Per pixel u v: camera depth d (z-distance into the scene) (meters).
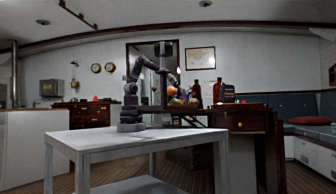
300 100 3.289
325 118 2.842
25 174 2.289
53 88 3.841
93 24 3.213
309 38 3.378
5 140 2.175
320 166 2.168
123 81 3.823
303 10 2.649
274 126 1.249
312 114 3.232
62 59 4.024
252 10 2.765
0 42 3.450
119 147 0.812
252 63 3.494
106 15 2.948
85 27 3.295
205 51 3.608
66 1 2.520
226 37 3.574
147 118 5.591
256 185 1.626
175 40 3.699
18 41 3.496
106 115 3.371
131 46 4.254
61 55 4.030
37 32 3.277
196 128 1.297
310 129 2.471
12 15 2.748
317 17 2.795
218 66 3.576
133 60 4.337
